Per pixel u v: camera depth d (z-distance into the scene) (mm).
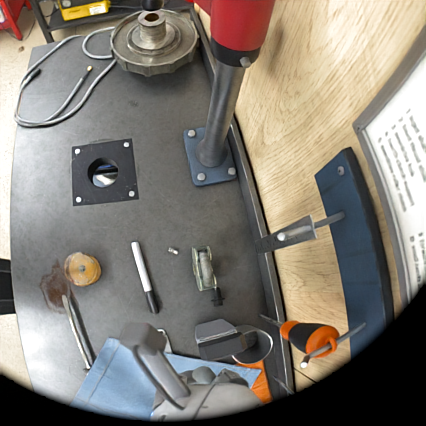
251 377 279
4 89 1806
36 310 368
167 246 443
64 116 588
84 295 392
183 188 501
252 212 435
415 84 107
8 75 1881
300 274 292
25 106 618
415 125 110
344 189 184
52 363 305
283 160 342
